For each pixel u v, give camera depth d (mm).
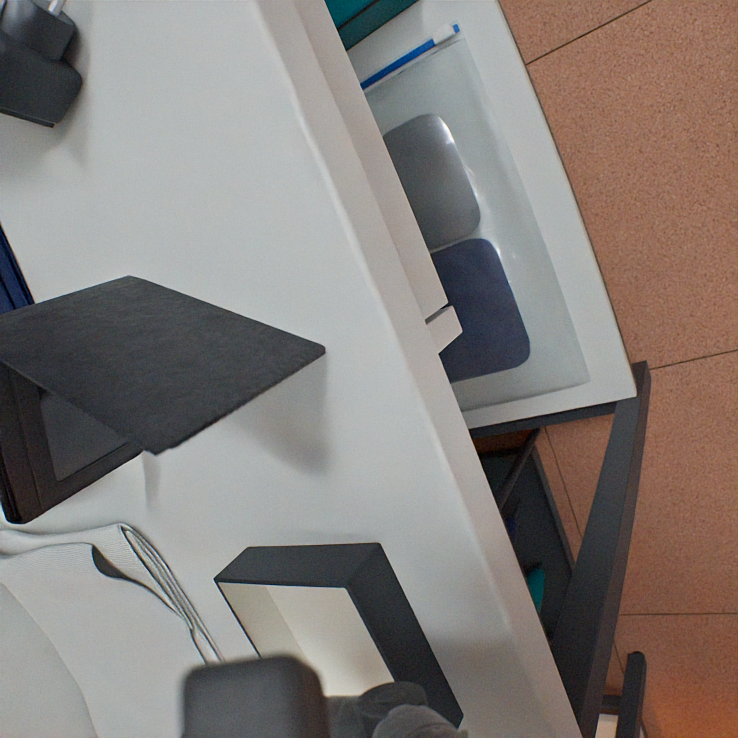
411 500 231
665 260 880
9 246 328
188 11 197
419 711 150
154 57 213
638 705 1056
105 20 219
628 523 572
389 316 206
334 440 241
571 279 804
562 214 775
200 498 316
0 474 242
